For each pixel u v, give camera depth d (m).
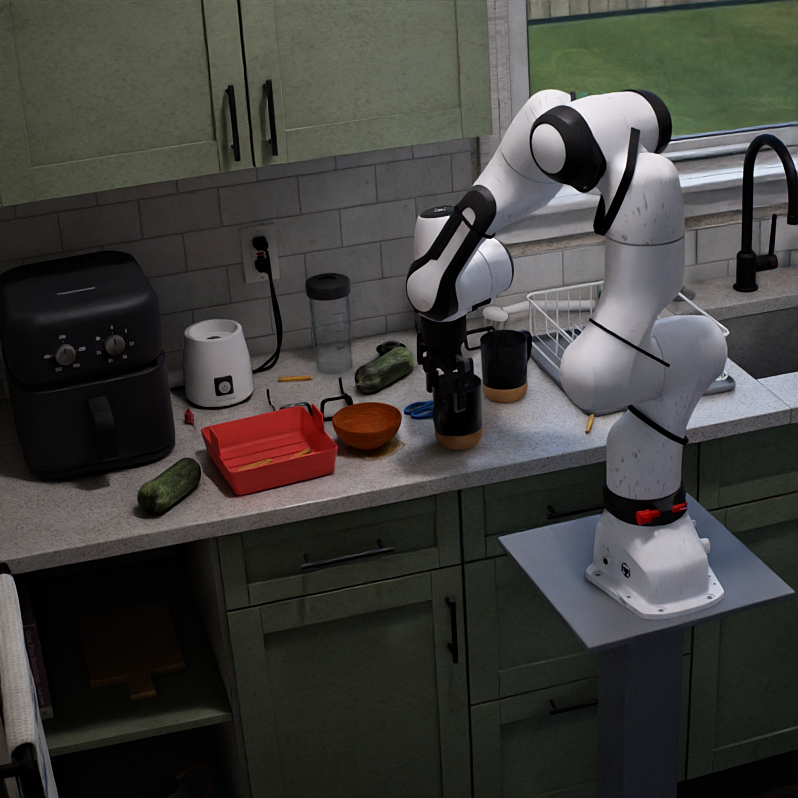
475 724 2.813
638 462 2.189
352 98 2.594
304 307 3.061
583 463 2.623
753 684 2.982
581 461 2.620
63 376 2.544
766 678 2.985
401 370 2.900
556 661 2.807
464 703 2.786
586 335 2.130
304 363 3.018
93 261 2.710
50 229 2.855
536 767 2.907
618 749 2.414
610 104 2.066
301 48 2.536
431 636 2.716
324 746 2.747
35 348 2.508
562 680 2.829
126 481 2.611
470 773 2.857
